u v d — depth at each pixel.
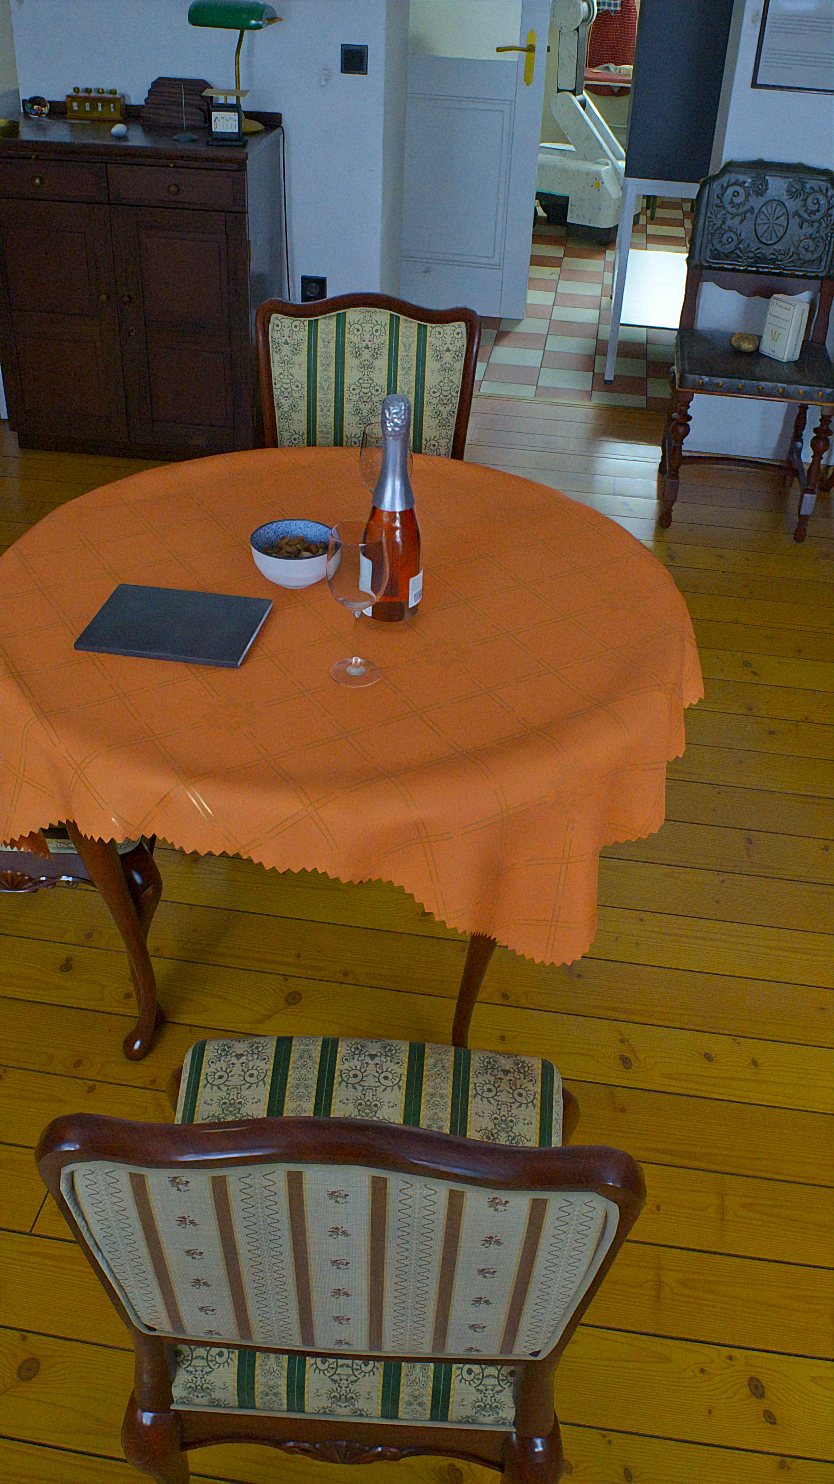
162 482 2.152
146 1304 1.131
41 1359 1.698
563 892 1.647
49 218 3.643
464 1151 0.942
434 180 5.125
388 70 3.744
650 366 4.994
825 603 3.492
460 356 2.626
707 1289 1.823
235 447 3.972
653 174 4.338
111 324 3.800
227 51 3.715
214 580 1.895
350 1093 1.511
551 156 6.392
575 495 3.990
